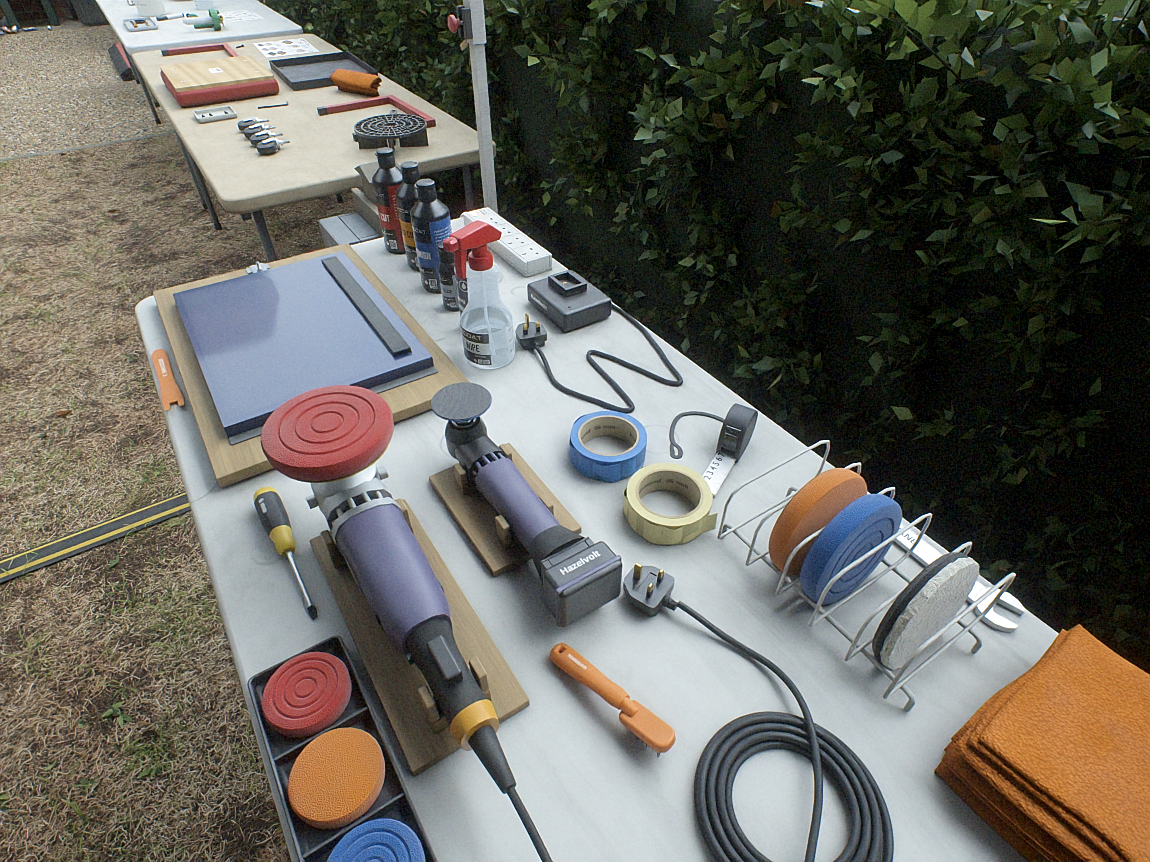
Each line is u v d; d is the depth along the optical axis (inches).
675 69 59.73
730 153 55.57
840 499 27.15
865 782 22.31
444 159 69.82
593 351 42.07
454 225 56.74
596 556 26.16
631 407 37.77
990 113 39.49
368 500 27.61
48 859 46.27
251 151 70.57
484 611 27.93
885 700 25.04
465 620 27.07
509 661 26.21
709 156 60.12
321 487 28.26
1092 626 41.14
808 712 23.84
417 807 22.20
